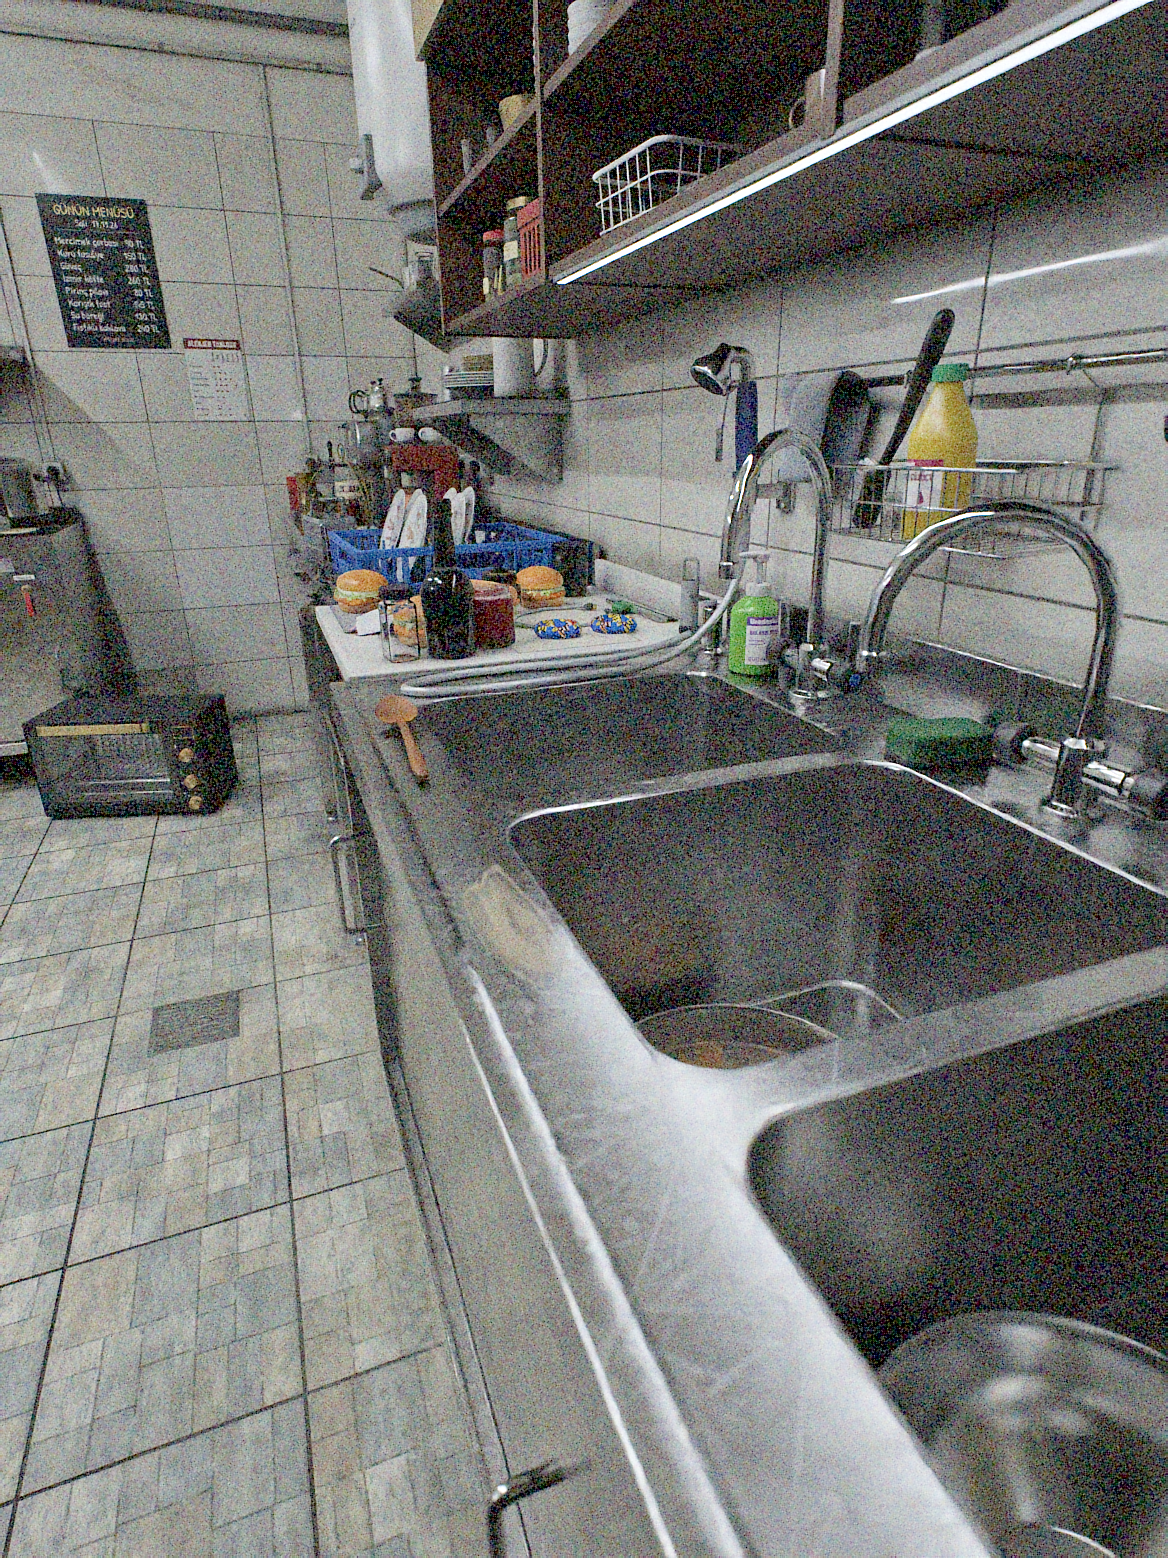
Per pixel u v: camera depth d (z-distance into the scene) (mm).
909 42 660
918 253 1001
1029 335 880
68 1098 1665
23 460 3032
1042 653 921
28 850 2689
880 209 902
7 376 3222
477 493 3045
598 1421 331
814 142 687
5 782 3235
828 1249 500
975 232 923
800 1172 470
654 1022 909
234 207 3297
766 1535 277
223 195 3272
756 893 944
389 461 2788
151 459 3476
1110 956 709
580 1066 486
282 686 3961
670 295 1432
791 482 1182
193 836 2768
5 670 3001
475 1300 954
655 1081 474
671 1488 287
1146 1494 508
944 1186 523
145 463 3474
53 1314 1252
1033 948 782
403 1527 1000
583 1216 387
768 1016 916
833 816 949
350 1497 1029
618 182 1162
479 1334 965
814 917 986
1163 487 774
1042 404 877
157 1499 1030
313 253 3439
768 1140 449
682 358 1551
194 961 2100
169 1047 1801
